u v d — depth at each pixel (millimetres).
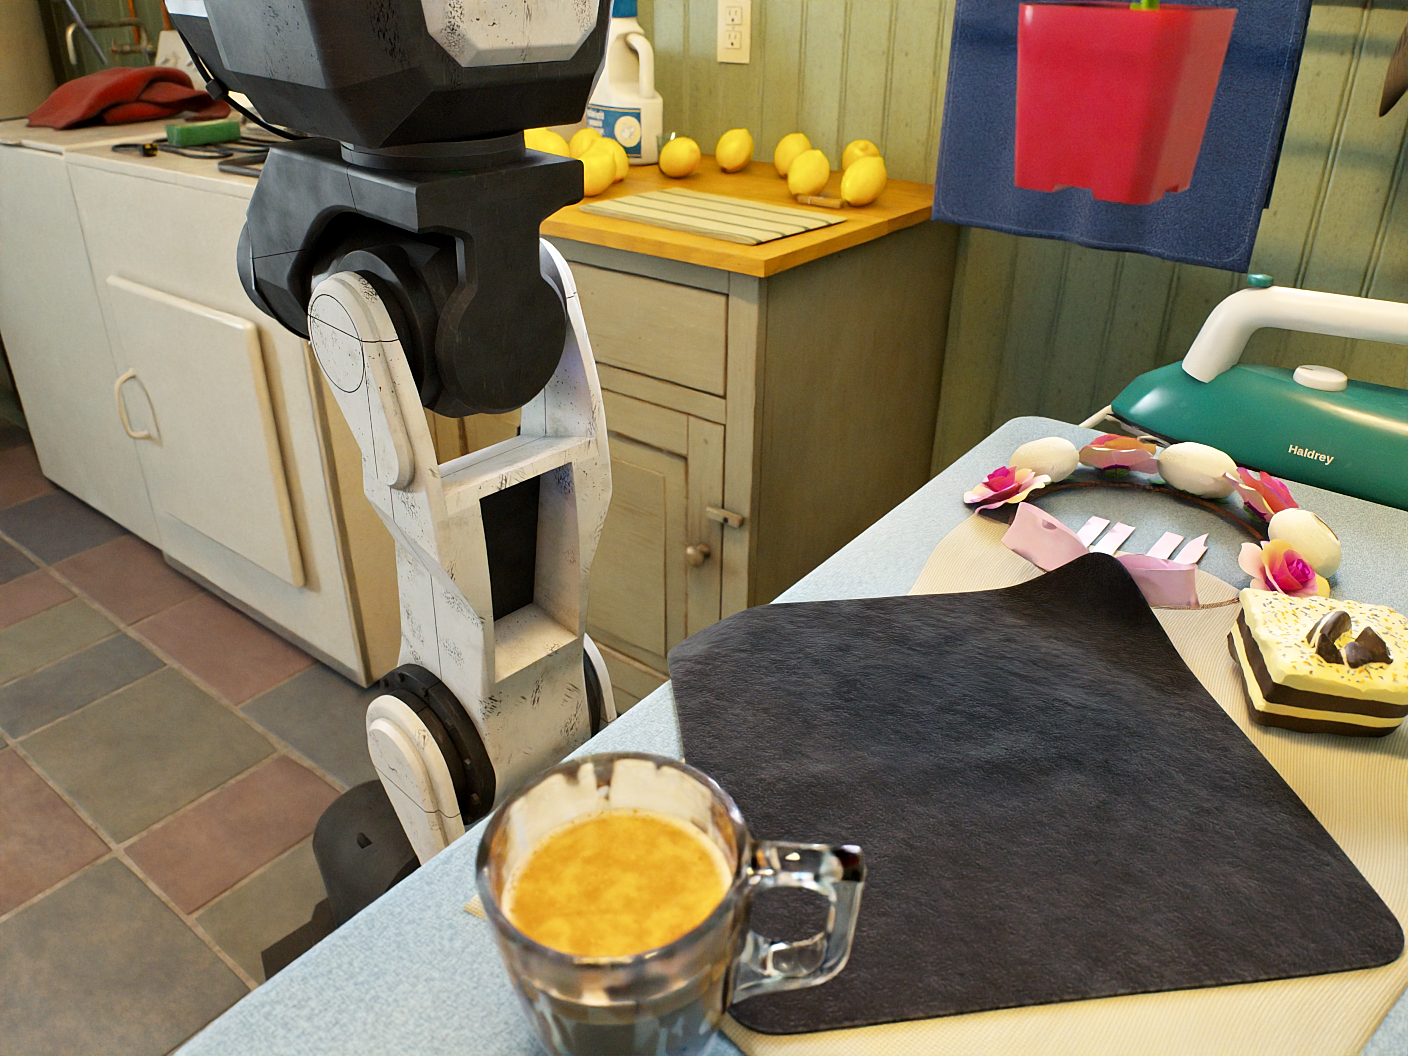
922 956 367
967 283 1685
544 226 1389
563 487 765
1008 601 577
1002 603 576
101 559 2338
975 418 1769
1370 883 397
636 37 1700
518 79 583
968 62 1211
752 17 1739
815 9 1664
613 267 1368
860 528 1686
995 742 470
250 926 1436
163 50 2559
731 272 1253
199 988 1341
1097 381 1613
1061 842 416
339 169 628
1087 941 372
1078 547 574
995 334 1689
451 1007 349
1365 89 1251
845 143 1724
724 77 1819
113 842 1572
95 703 1876
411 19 521
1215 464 670
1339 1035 337
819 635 548
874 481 1675
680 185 1611
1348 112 1273
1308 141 1313
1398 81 1106
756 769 453
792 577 1539
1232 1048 334
